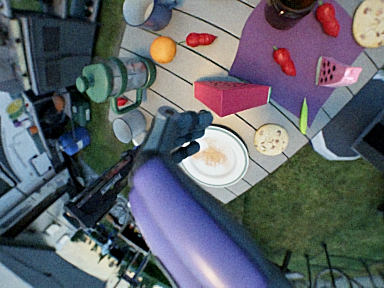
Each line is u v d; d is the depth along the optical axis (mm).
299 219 1188
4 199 1222
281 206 1197
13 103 864
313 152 822
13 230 1550
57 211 2830
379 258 847
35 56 613
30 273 1185
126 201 2773
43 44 613
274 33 190
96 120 1729
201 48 267
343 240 1026
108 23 922
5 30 452
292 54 195
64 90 1131
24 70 641
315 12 133
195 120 87
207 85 198
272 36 195
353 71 105
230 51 247
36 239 2280
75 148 1764
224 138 347
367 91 340
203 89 218
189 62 295
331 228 1033
